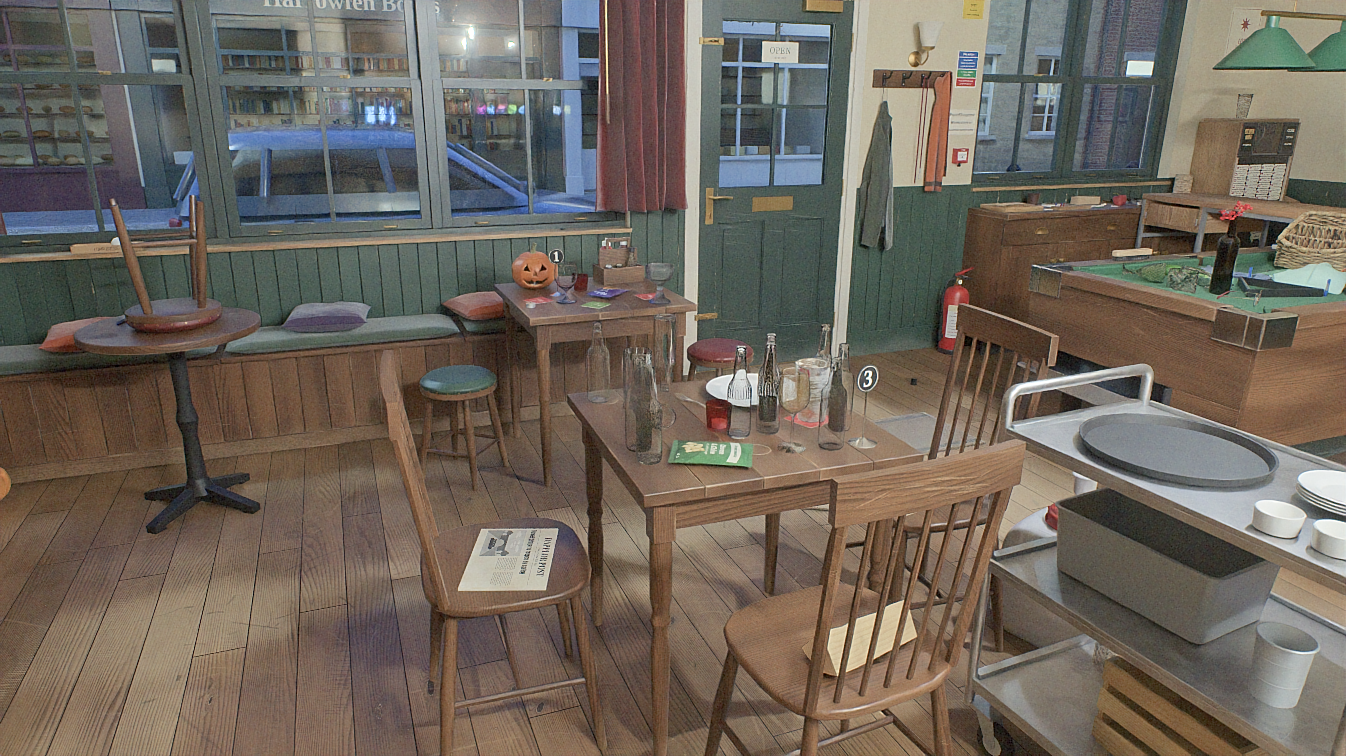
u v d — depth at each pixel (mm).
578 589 1985
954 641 1697
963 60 5114
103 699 2278
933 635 1811
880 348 5492
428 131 4231
